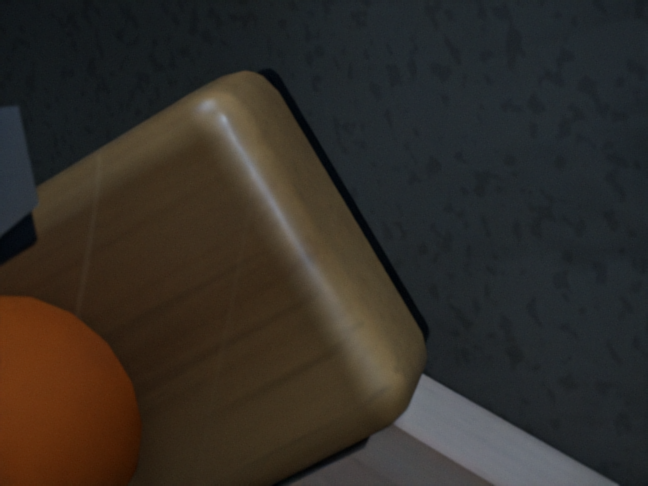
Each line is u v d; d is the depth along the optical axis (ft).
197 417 0.331
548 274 0.509
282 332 0.322
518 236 0.514
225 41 0.593
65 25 0.668
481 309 0.537
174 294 0.325
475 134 0.514
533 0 0.478
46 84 0.694
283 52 0.571
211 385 0.328
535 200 0.503
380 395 0.323
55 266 0.329
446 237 0.539
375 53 0.536
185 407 0.331
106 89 0.661
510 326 0.529
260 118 0.325
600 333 0.501
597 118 0.475
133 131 0.326
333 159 0.569
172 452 0.334
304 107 0.572
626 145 0.470
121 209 0.323
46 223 0.328
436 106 0.523
